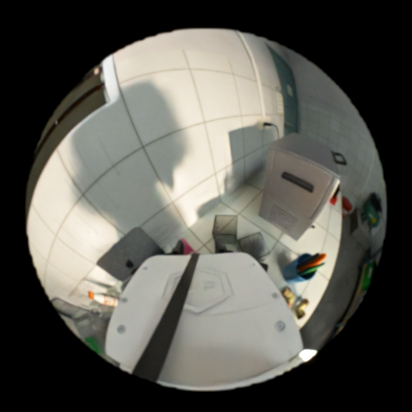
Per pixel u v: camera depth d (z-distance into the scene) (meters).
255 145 0.498
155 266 0.073
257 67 0.182
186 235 0.455
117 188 0.223
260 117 0.401
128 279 0.306
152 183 0.286
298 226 0.274
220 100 0.254
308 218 0.230
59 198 0.098
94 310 0.164
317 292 0.167
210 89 0.211
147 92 0.135
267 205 0.349
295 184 0.202
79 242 0.177
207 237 0.429
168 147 0.261
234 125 0.350
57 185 0.083
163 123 0.214
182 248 0.154
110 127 0.136
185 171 0.337
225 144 0.377
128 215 0.278
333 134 0.563
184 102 0.206
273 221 0.366
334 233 0.262
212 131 0.314
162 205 0.344
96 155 0.147
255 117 0.388
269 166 0.255
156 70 0.096
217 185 0.468
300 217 0.252
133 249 0.324
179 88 0.169
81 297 0.177
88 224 0.192
